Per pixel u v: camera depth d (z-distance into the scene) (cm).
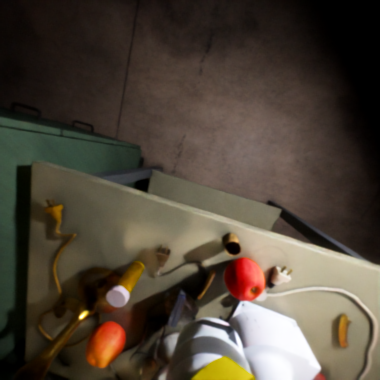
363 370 36.4
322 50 87.9
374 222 103.7
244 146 103.4
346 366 36.9
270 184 106.5
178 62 97.7
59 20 100.7
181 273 36.9
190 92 100.5
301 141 98.8
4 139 34.7
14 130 35.9
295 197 106.4
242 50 92.4
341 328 33.9
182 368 12.7
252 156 104.1
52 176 35.6
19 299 50.0
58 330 46.1
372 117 91.7
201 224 33.7
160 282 38.2
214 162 107.9
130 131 110.3
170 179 91.7
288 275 32.2
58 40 103.3
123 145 81.3
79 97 109.5
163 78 100.6
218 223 33.2
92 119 111.7
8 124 34.8
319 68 89.8
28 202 43.7
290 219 78.1
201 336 15.3
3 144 34.8
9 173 37.4
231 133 102.7
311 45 88.0
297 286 34.1
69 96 110.2
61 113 113.5
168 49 96.9
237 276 29.0
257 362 28.9
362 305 32.6
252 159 104.5
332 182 101.6
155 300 39.5
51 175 35.5
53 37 103.3
